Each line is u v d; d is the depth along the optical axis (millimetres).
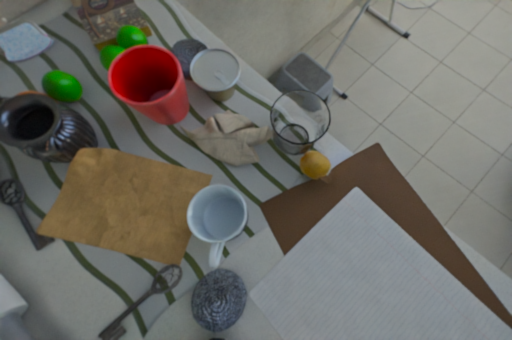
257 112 481
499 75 1619
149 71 439
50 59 498
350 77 1597
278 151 460
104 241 407
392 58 1642
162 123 456
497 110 1550
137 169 442
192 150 456
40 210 419
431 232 427
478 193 1405
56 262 399
